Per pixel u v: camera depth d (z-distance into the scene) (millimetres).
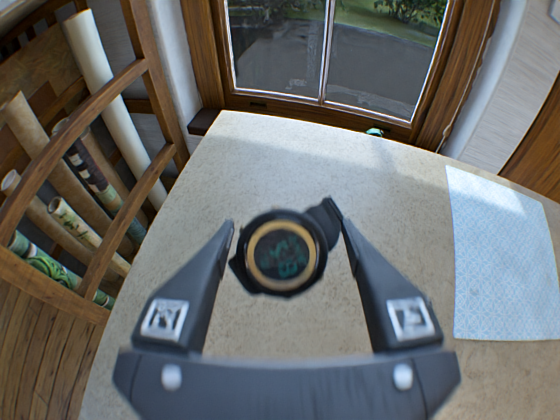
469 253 350
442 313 305
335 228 158
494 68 486
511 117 536
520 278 314
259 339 301
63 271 626
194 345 84
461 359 263
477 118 616
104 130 1020
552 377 193
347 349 291
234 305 325
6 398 611
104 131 1022
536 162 592
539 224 371
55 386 779
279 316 317
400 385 55
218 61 896
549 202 406
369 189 423
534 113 475
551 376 195
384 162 457
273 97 997
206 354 289
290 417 51
